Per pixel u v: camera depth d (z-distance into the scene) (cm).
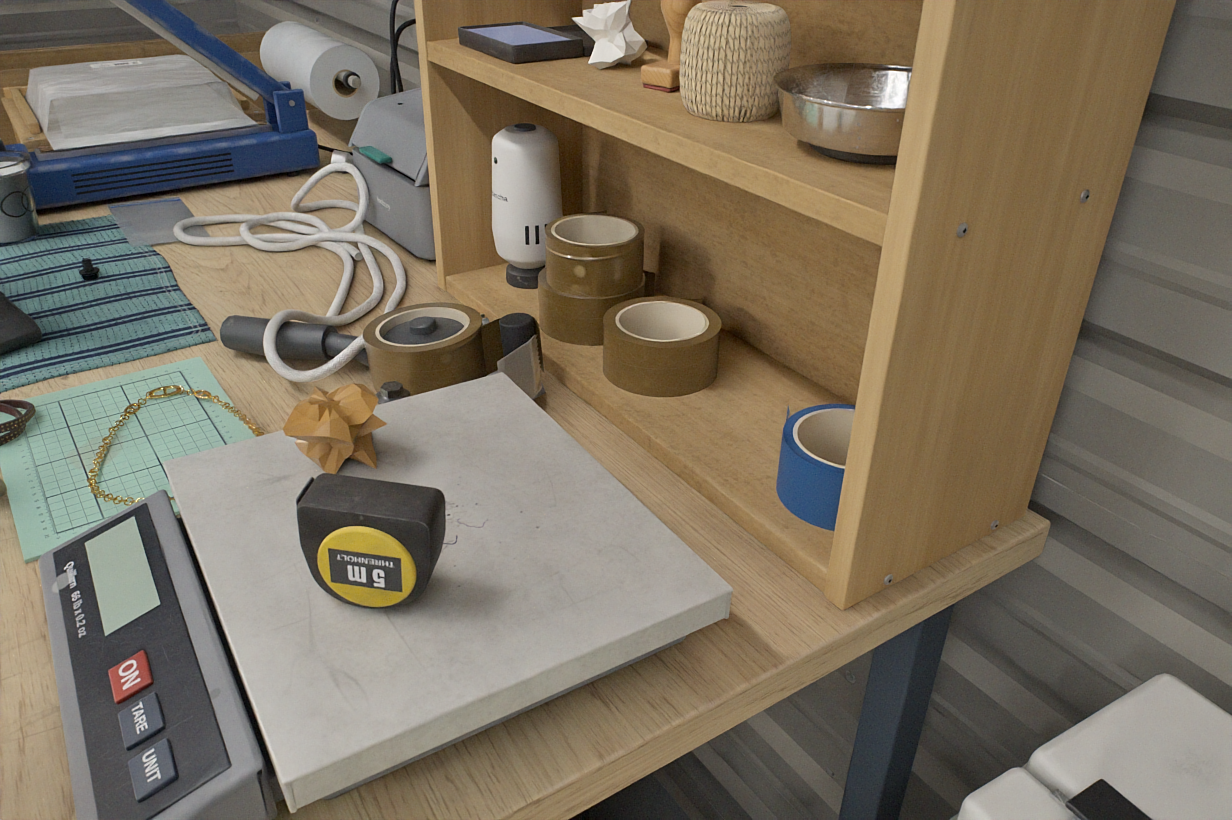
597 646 50.1
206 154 130.5
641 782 132.7
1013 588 77.5
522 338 82.5
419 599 53.0
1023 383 61.7
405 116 111.1
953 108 46.0
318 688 47.3
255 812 45.1
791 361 86.3
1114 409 65.8
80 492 70.8
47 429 78.2
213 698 47.9
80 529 67.0
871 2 68.2
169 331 94.3
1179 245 59.1
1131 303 62.7
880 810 86.6
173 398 82.9
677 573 55.2
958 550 67.1
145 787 44.2
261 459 64.7
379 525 48.8
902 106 64.0
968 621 82.7
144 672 49.8
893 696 79.9
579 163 106.9
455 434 67.8
